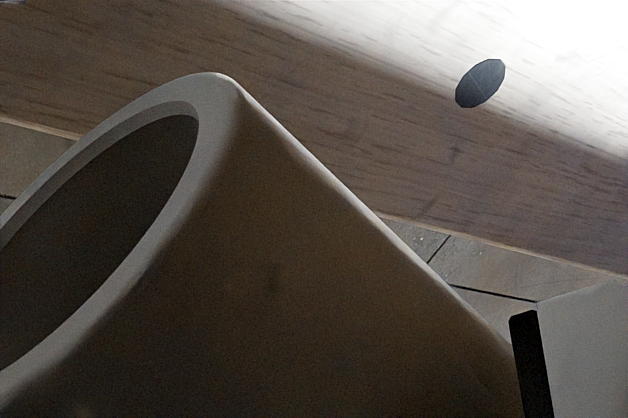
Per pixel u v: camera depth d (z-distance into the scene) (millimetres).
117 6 327
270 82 376
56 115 336
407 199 452
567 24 447
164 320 77
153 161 97
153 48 342
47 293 97
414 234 2161
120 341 76
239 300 79
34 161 1577
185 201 79
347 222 88
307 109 393
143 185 98
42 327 96
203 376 78
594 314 88
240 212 80
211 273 78
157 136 95
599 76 478
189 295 78
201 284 78
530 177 491
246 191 81
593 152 508
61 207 97
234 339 79
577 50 460
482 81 437
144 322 76
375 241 90
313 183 87
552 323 88
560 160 497
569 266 2552
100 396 76
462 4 407
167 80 352
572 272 2574
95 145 97
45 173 98
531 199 501
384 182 438
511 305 2506
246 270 80
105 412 77
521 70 447
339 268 85
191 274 78
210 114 86
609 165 521
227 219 80
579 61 464
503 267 2401
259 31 362
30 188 98
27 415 76
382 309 87
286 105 386
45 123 336
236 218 80
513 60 440
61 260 98
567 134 489
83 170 97
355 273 86
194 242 78
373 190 437
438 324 91
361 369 84
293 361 81
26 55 319
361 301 86
